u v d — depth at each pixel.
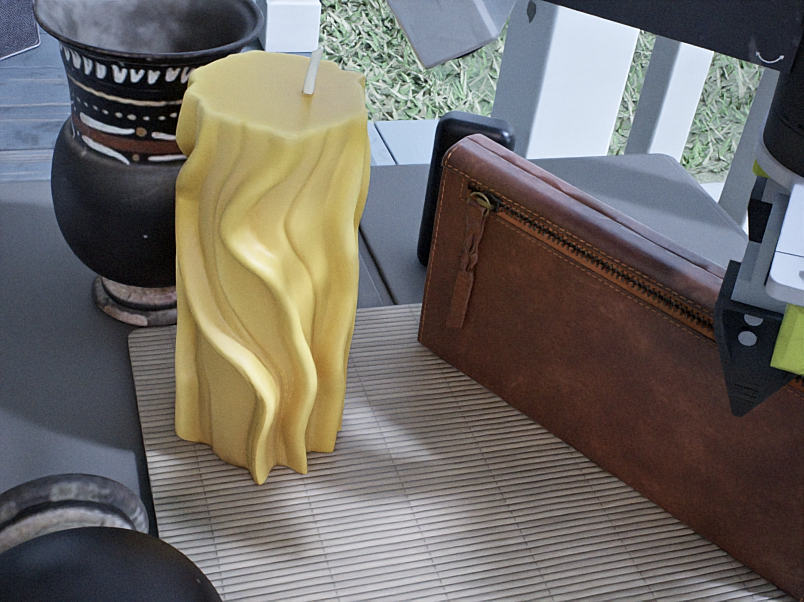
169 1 0.456
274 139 0.327
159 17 0.459
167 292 0.483
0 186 0.559
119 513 0.321
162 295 0.483
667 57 0.810
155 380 0.450
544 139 0.995
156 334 0.474
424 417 0.454
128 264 0.445
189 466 0.414
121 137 0.420
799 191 0.309
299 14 2.016
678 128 0.842
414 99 2.753
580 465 0.443
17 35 1.881
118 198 0.427
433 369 0.480
